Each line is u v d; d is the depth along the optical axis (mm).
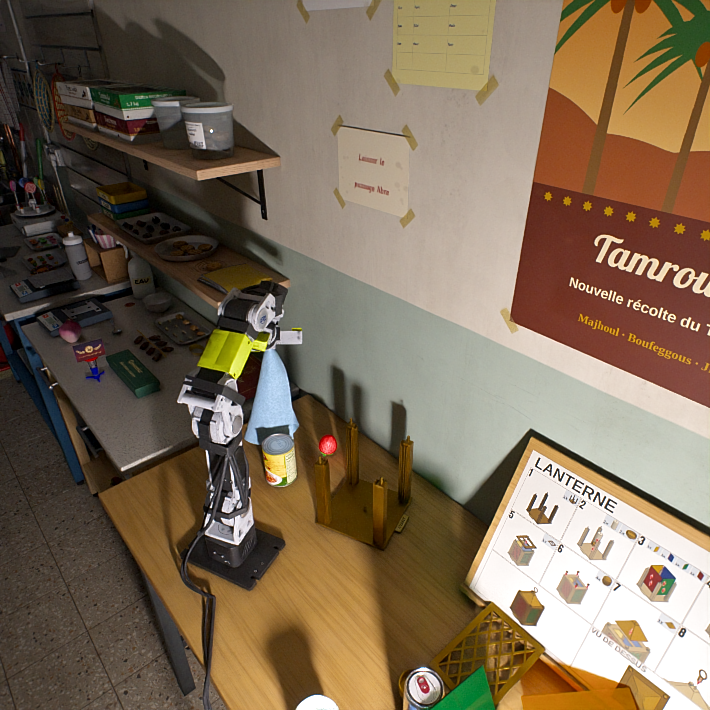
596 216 772
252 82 1299
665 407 796
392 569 1101
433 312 1100
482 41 811
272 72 1227
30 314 2064
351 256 1241
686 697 793
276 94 1244
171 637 1566
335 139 1144
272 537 1160
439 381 1160
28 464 2635
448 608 1026
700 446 776
